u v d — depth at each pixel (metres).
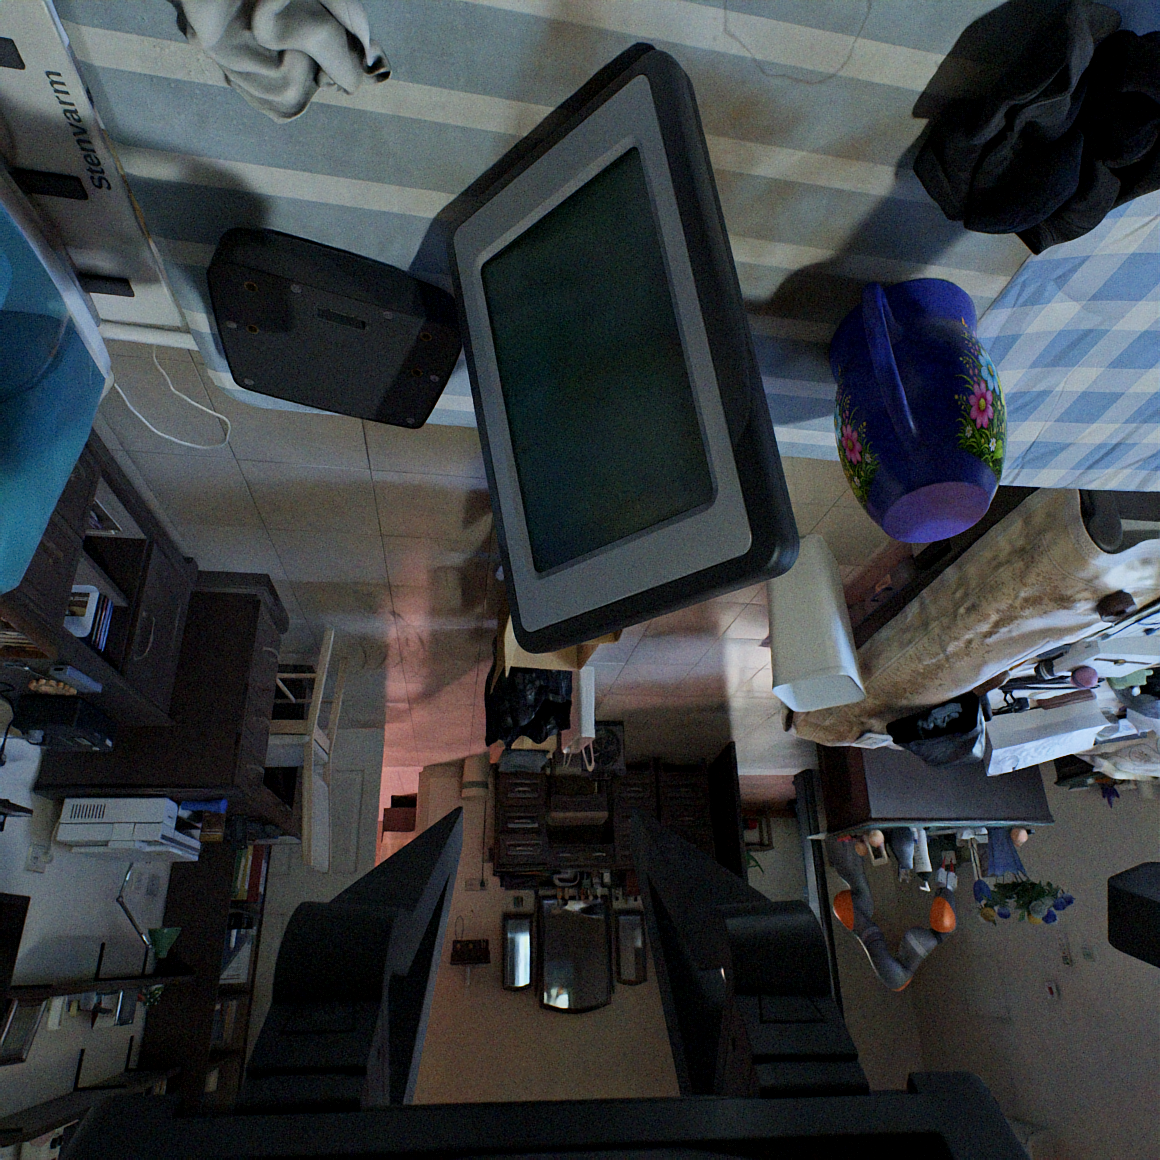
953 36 0.327
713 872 0.172
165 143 0.357
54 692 2.177
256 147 0.361
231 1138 0.106
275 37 0.295
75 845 2.544
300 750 3.236
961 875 5.532
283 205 0.389
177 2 0.291
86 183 0.388
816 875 6.307
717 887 0.165
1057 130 0.328
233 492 2.365
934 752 2.758
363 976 0.128
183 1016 3.497
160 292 0.453
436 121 0.353
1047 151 0.342
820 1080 0.120
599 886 5.673
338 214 0.395
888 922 6.236
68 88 0.346
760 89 0.345
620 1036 5.539
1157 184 0.355
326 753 3.520
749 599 3.256
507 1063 5.336
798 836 8.565
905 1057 5.876
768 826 8.223
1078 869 4.500
